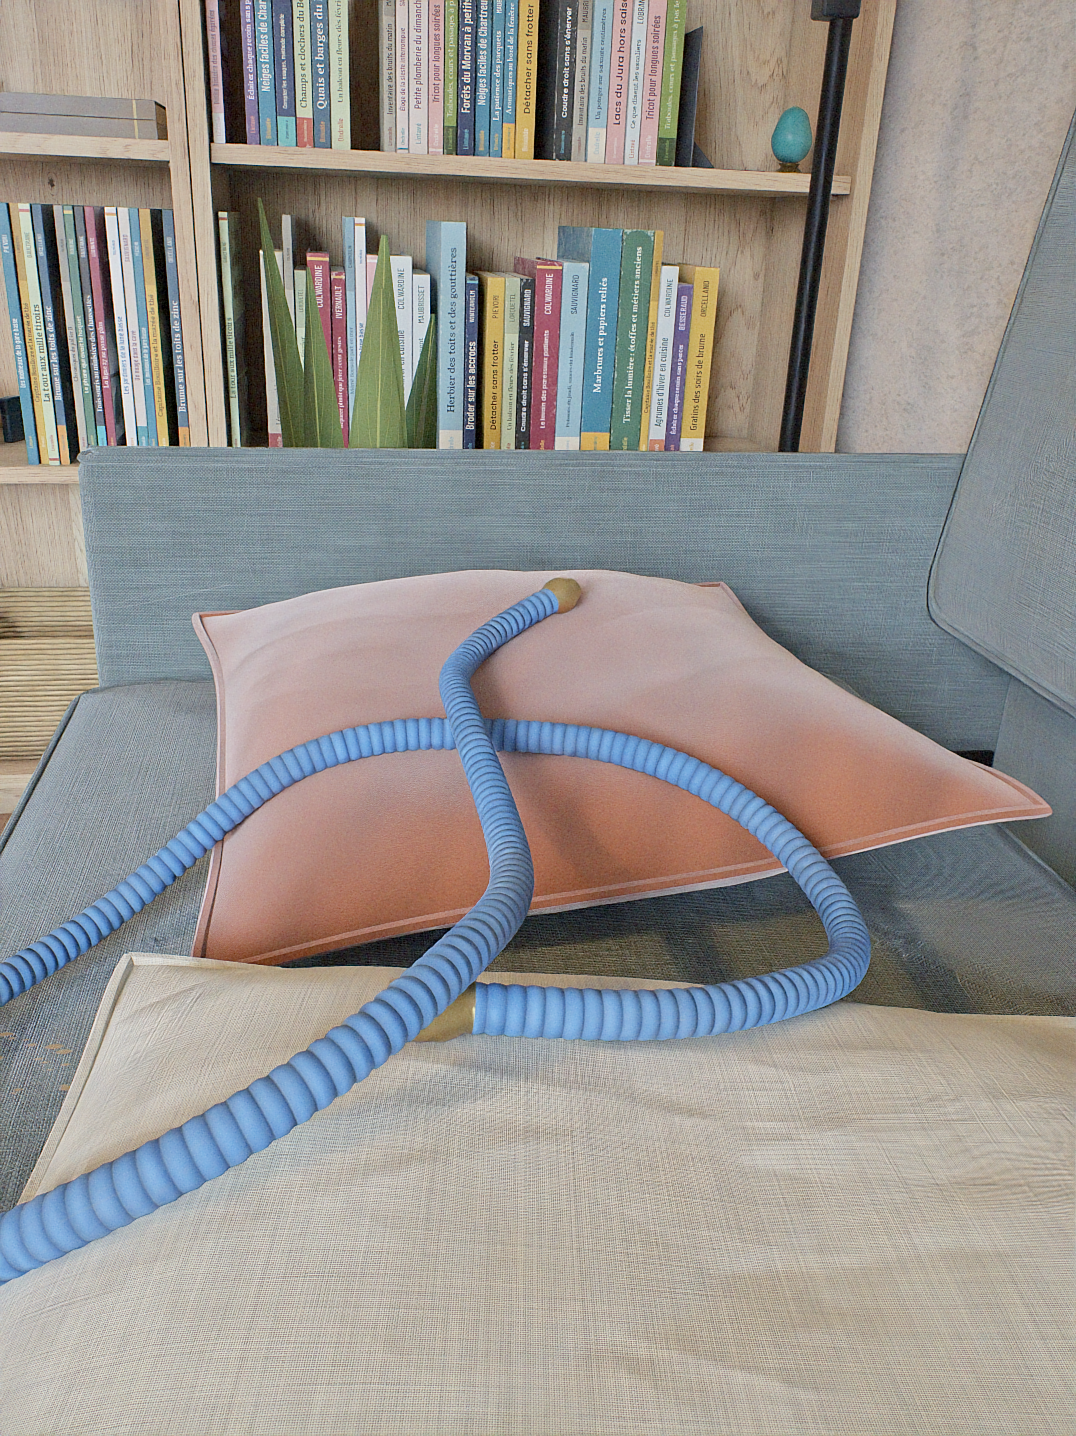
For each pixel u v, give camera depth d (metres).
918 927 0.623
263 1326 0.277
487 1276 0.294
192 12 1.237
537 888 0.573
